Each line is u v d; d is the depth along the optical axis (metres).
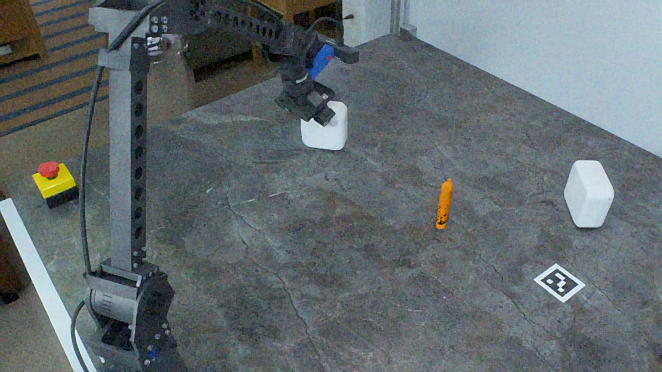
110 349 0.742
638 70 1.206
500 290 0.977
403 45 1.694
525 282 0.989
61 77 3.260
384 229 1.099
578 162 1.084
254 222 1.123
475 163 1.249
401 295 0.975
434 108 1.424
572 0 1.261
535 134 1.328
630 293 0.963
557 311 0.940
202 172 1.249
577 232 1.079
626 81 1.239
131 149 0.668
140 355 0.736
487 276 1.002
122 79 0.644
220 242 1.083
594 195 1.021
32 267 1.048
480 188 1.185
